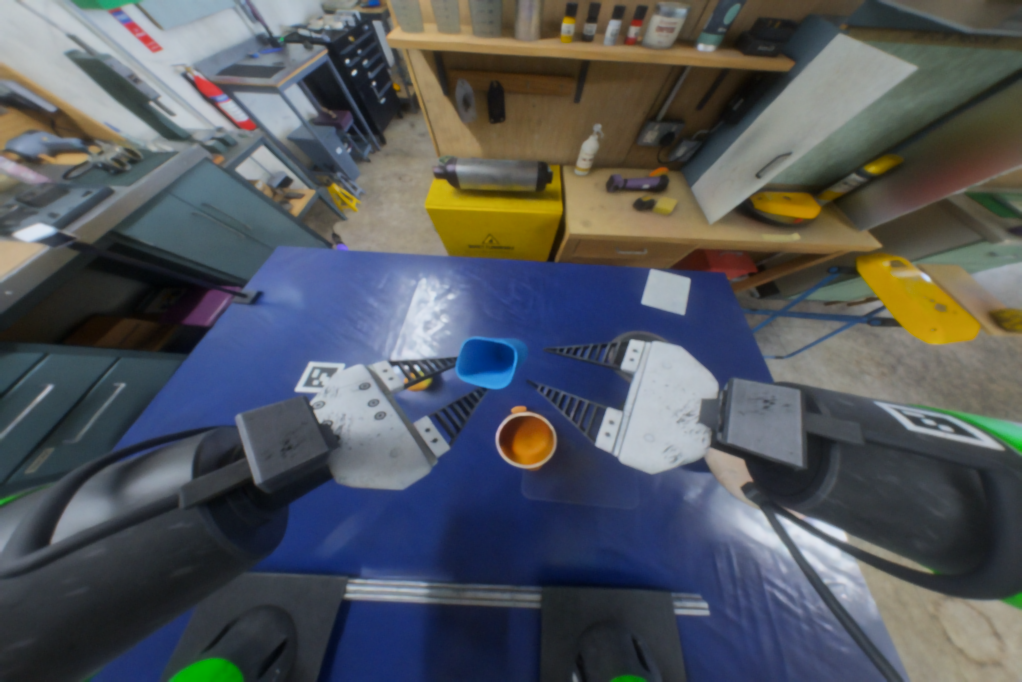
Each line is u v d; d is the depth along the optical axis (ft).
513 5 1.929
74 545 0.208
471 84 2.424
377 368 0.645
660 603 1.271
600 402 1.852
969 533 0.261
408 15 2.000
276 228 4.414
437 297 2.278
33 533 0.213
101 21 3.489
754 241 2.696
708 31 1.839
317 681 1.154
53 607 0.226
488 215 2.878
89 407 2.594
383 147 8.507
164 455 0.338
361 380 0.589
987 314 2.761
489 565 1.377
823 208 3.038
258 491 0.368
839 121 1.689
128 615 0.251
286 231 4.608
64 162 2.905
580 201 2.923
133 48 3.786
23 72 2.973
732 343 2.151
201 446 0.355
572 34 1.856
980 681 2.934
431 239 6.334
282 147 6.085
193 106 4.404
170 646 1.190
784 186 3.116
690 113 2.665
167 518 0.282
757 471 0.471
